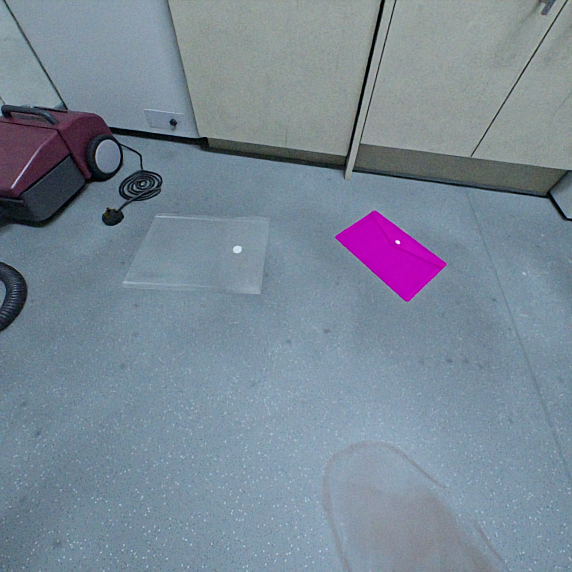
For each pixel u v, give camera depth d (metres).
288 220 0.851
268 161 1.046
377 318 0.654
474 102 0.732
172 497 0.446
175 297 0.672
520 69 0.662
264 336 0.618
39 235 0.783
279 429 0.508
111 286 0.686
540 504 0.454
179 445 0.489
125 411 0.519
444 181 0.996
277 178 0.982
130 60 0.885
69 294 0.669
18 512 0.429
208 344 0.603
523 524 0.438
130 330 0.617
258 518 0.433
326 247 0.787
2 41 0.857
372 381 0.565
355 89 0.783
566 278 0.744
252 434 0.502
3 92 0.881
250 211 0.871
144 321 0.631
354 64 0.737
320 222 0.850
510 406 0.544
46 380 0.548
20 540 0.411
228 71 0.810
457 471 0.478
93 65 0.919
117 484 0.453
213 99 0.882
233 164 1.027
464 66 0.678
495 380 0.574
